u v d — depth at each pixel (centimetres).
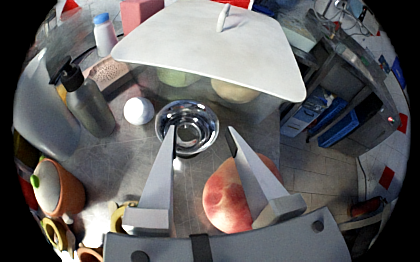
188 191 19.3
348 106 83.5
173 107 19.4
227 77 16.0
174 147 11.2
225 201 12.5
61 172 11.0
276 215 6.2
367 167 110.7
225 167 15.6
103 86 23.0
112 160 19.3
